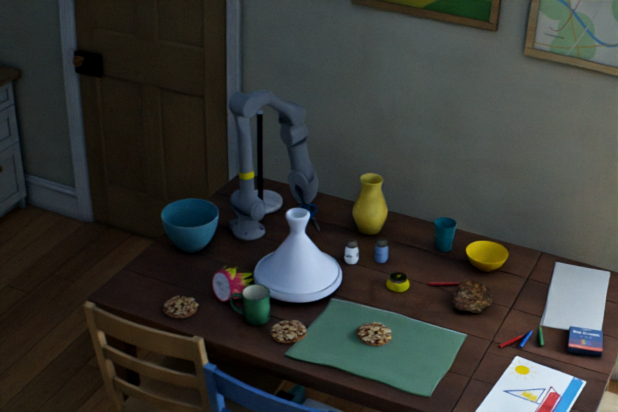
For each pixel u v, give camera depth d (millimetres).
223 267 2642
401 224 3121
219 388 2212
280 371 2465
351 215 3130
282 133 2925
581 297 2889
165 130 3854
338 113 3539
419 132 3477
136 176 4042
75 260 3990
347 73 3435
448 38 3241
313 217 3086
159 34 3605
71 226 4215
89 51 3745
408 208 3671
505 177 3468
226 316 2591
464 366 2545
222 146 3791
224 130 3745
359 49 3367
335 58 3417
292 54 3462
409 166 3569
